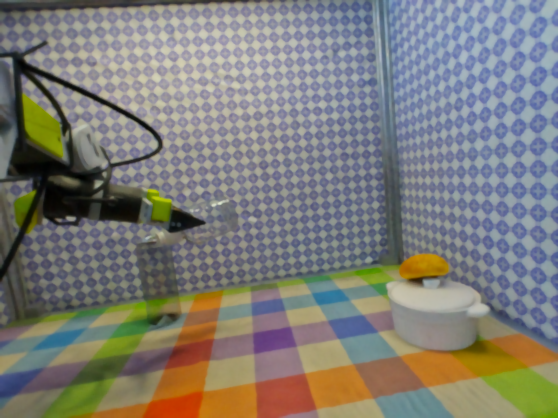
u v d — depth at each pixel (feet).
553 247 1.345
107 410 1.259
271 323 1.859
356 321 1.772
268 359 1.493
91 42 2.282
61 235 2.407
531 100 1.363
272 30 2.440
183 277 2.569
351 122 2.608
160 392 1.336
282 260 2.665
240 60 2.434
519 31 1.379
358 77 2.572
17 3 2.135
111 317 2.205
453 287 1.542
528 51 1.349
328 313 1.909
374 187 2.700
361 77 2.576
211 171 2.502
